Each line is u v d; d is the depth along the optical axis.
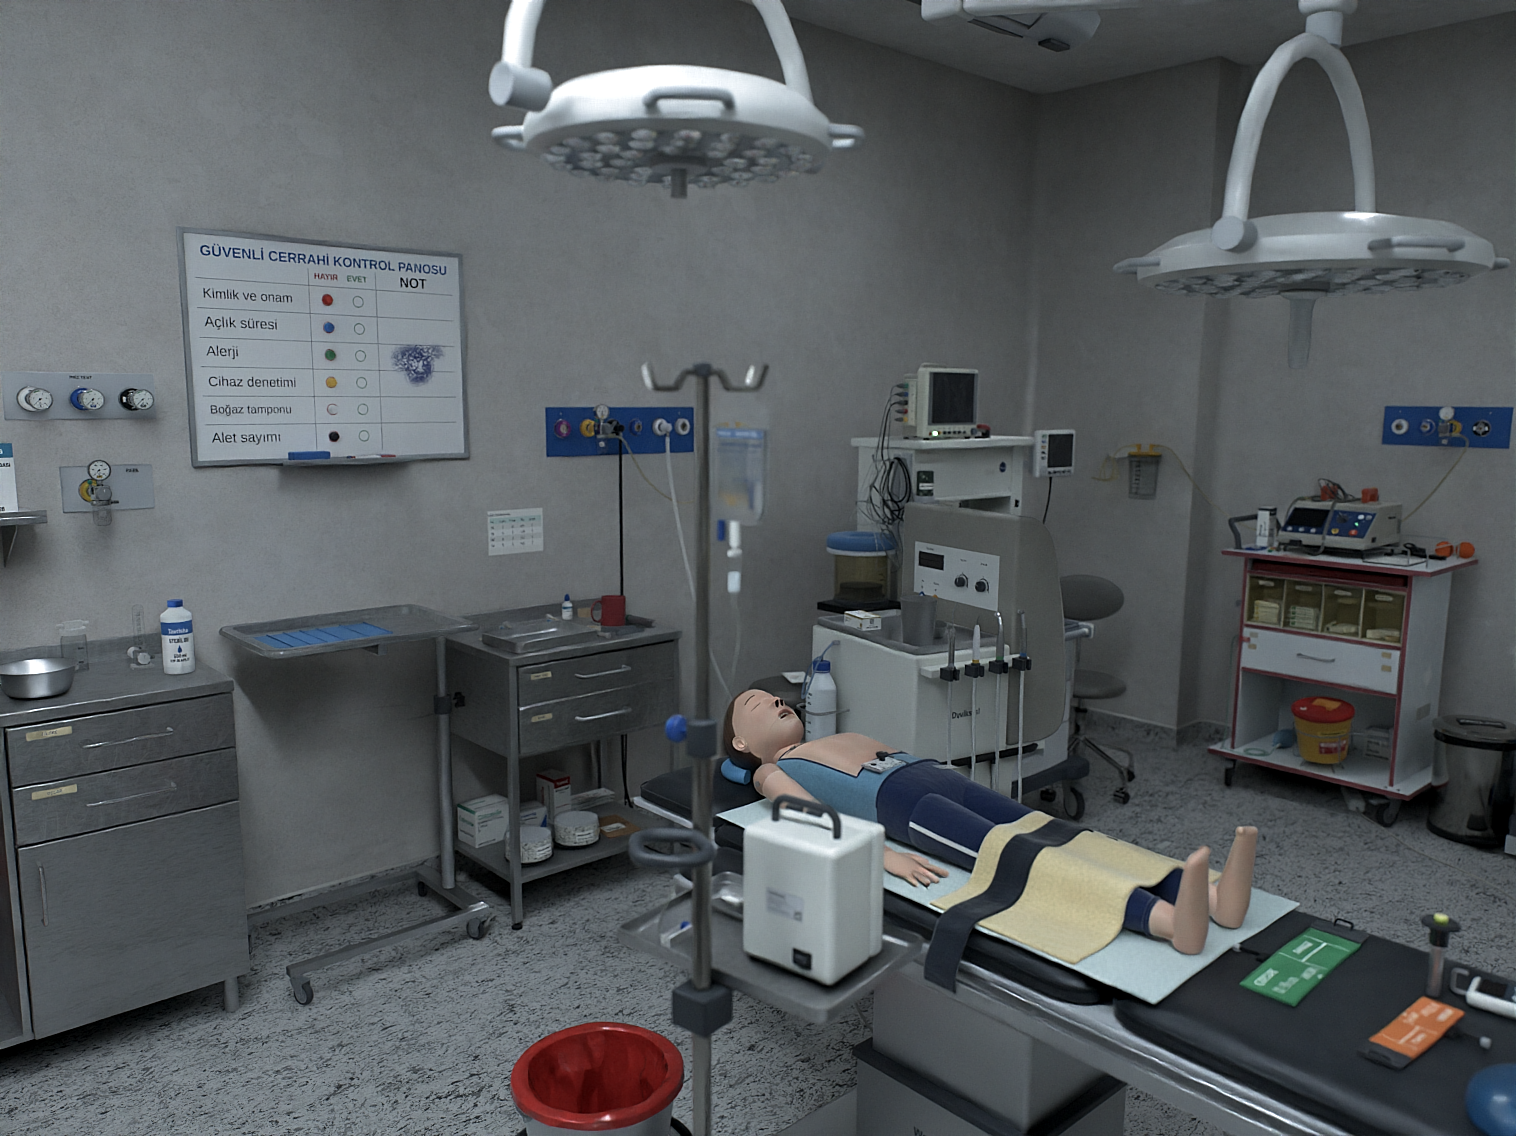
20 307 2.862
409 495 3.611
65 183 2.895
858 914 1.507
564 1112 2.010
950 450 4.230
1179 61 4.980
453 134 3.569
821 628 3.254
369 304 3.442
